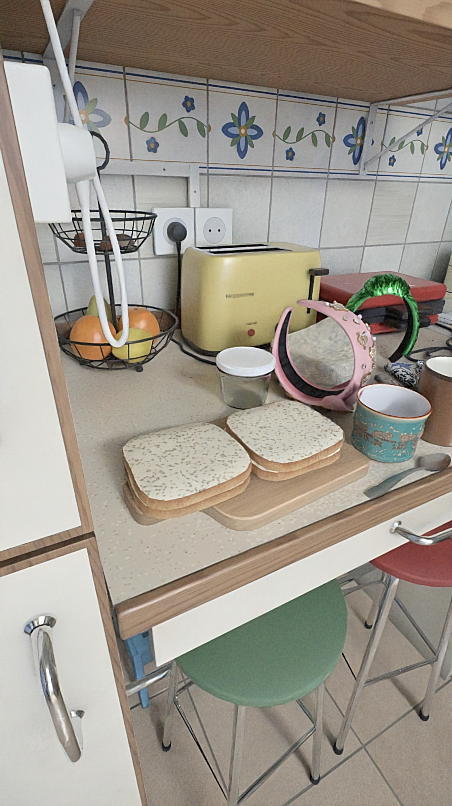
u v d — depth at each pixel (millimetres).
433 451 504
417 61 569
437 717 1027
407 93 770
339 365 637
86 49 561
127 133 691
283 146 827
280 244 810
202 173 778
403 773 928
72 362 713
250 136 788
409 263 1147
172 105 703
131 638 974
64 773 369
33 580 253
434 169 1037
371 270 1092
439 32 459
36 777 351
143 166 709
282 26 456
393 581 728
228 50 546
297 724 1006
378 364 742
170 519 392
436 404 492
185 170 744
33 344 190
